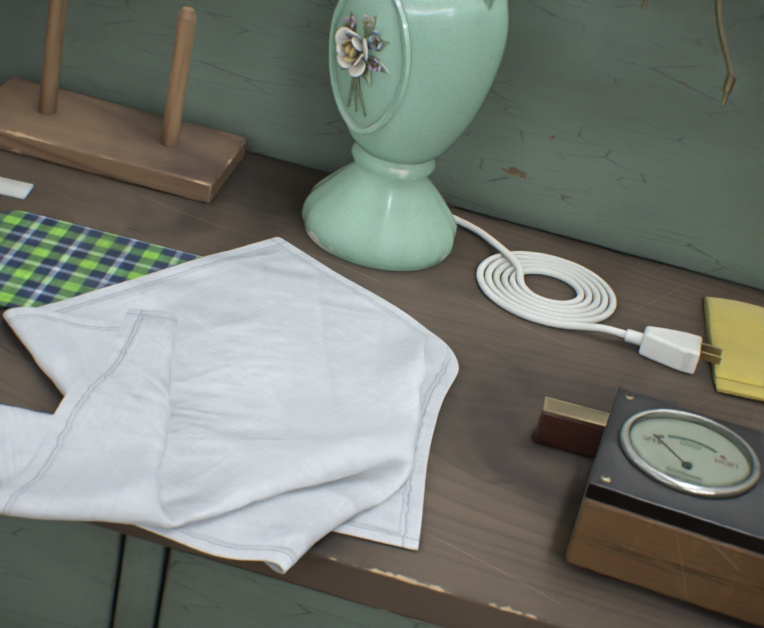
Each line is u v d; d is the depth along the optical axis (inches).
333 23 43.00
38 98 48.76
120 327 38.98
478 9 41.60
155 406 35.36
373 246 44.49
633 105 46.68
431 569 33.44
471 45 41.78
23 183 44.99
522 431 38.88
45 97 47.53
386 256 44.58
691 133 46.70
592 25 45.85
